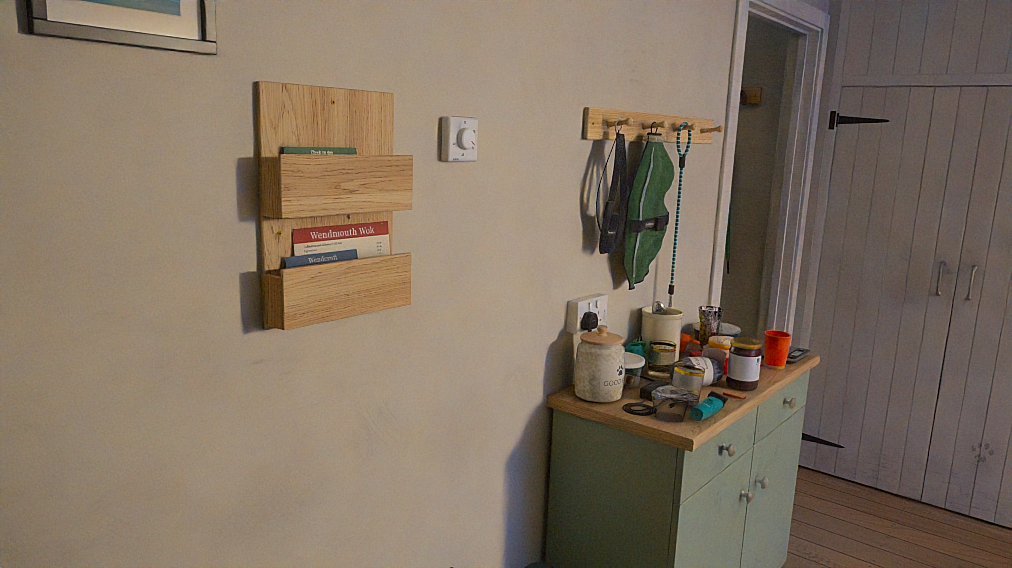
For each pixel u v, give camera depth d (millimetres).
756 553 2289
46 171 947
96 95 979
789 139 3300
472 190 1591
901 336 3219
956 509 3173
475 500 1772
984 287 3003
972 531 3041
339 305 1273
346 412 1408
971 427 3098
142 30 1006
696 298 2600
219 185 1135
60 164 959
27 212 938
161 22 1024
